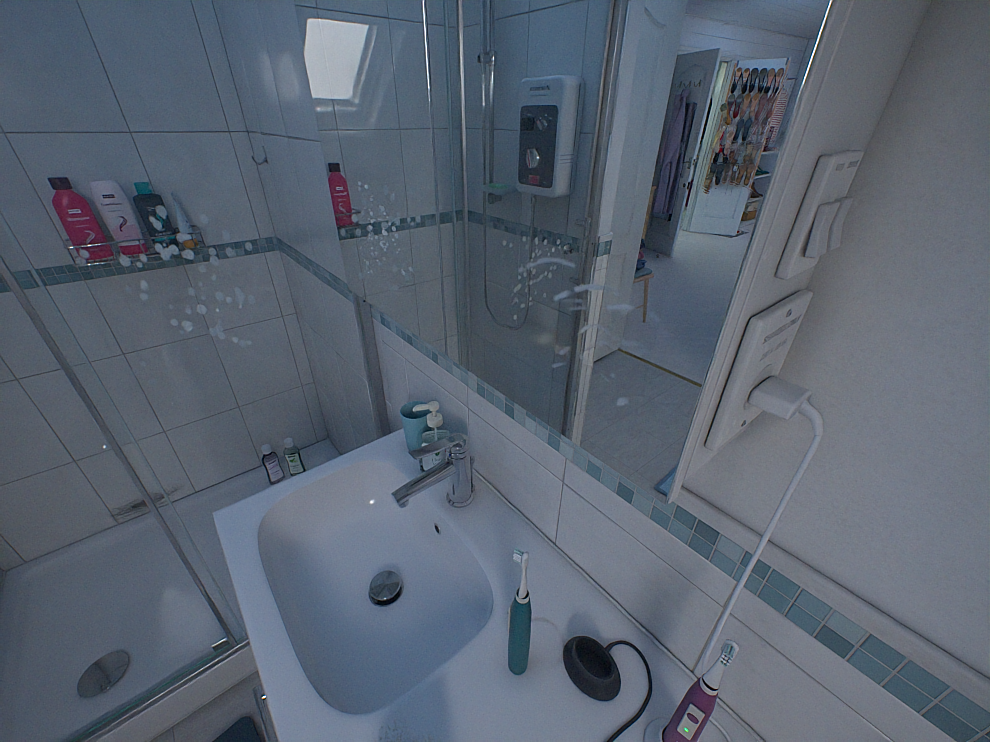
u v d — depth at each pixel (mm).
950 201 264
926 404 303
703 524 478
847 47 205
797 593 420
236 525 776
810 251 259
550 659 587
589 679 550
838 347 332
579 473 623
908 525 336
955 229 266
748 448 416
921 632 354
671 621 574
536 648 599
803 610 420
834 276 319
